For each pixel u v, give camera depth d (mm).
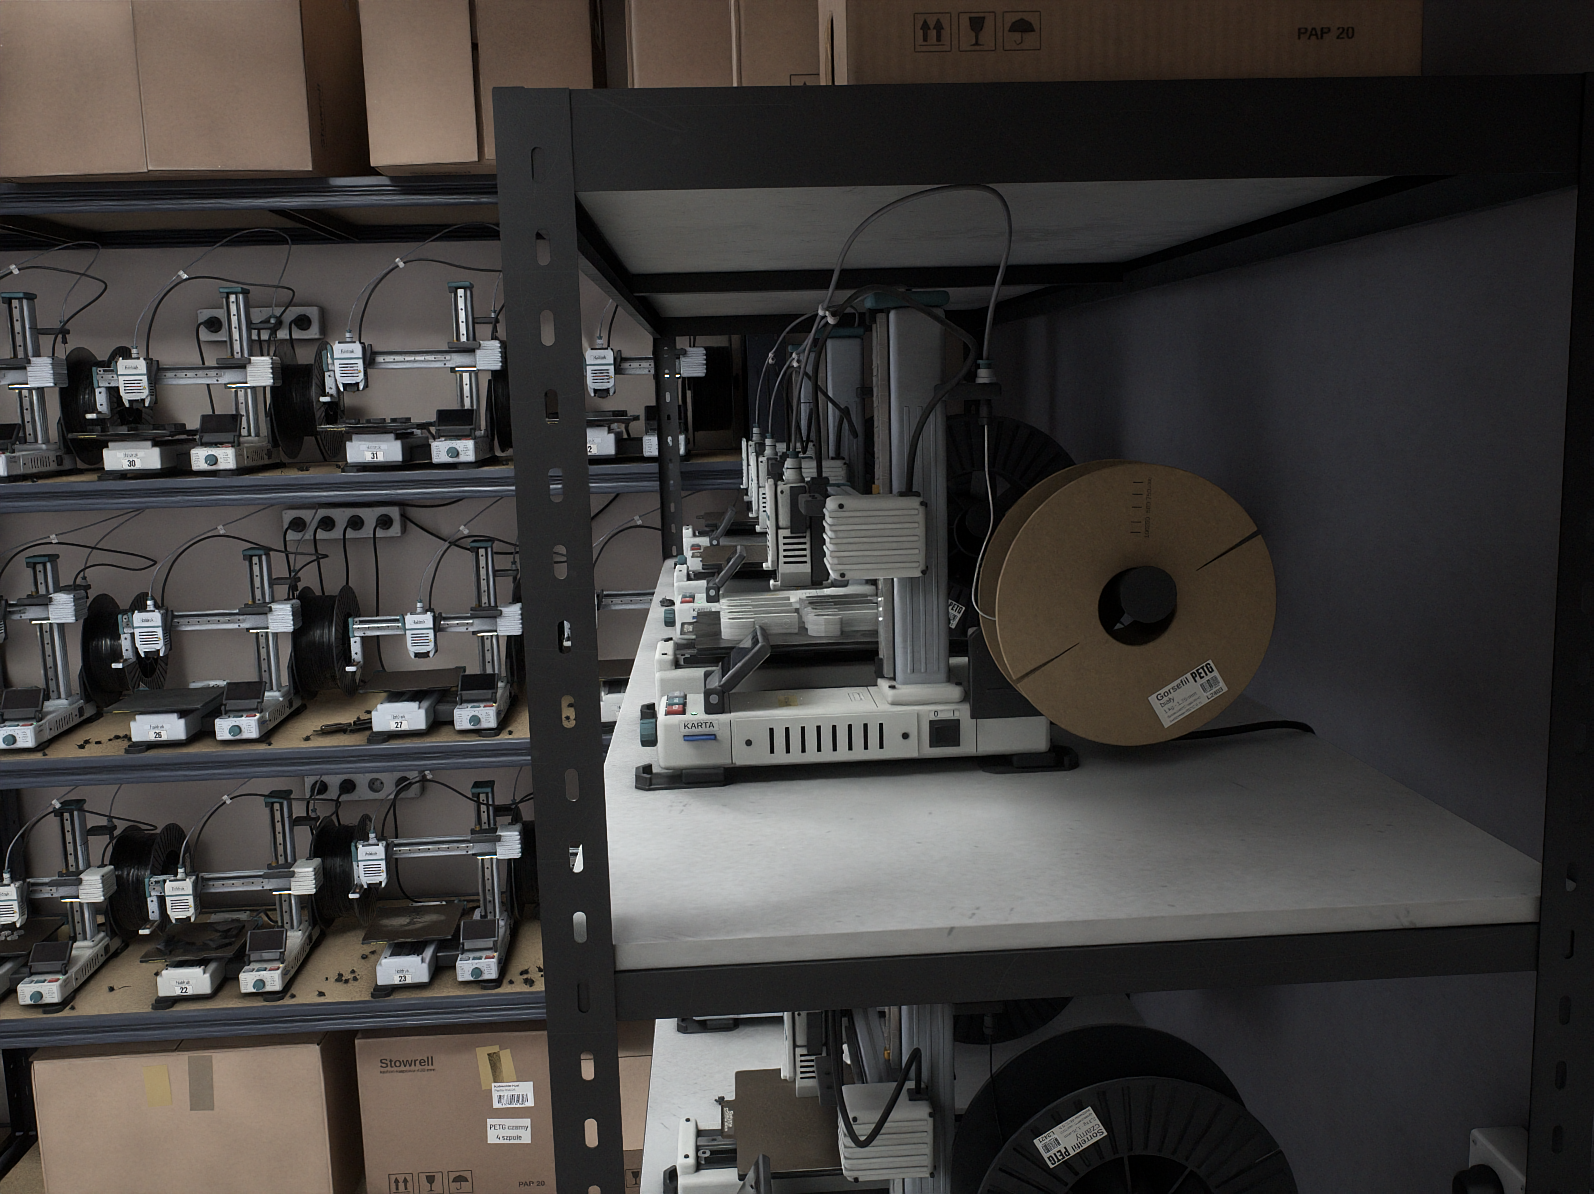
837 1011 1238
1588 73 711
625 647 3306
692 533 2272
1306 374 1447
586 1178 763
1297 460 1477
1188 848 876
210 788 3291
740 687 1176
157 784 3281
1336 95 706
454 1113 2875
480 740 2666
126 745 2713
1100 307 2202
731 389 2913
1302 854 859
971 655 1044
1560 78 712
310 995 2768
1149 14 700
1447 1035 1210
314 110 2440
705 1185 1241
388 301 3155
